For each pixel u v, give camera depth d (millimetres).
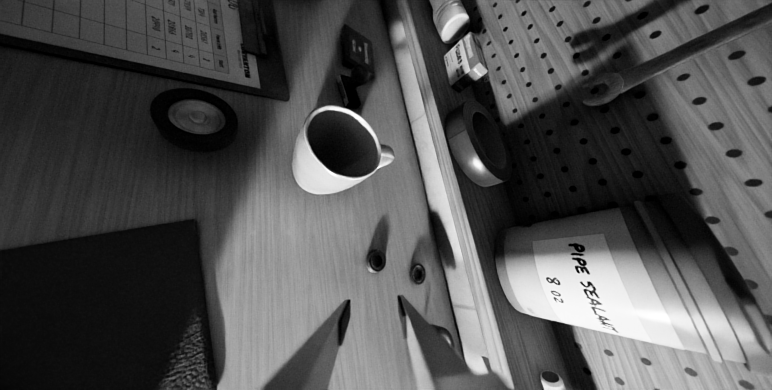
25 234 139
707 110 167
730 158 159
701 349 119
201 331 173
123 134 182
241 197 223
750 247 152
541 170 256
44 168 152
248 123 251
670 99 181
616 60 207
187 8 244
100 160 170
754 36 152
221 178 217
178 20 234
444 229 397
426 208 416
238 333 189
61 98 167
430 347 72
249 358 189
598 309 144
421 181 433
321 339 82
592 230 156
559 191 242
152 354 154
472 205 213
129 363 147
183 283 175
